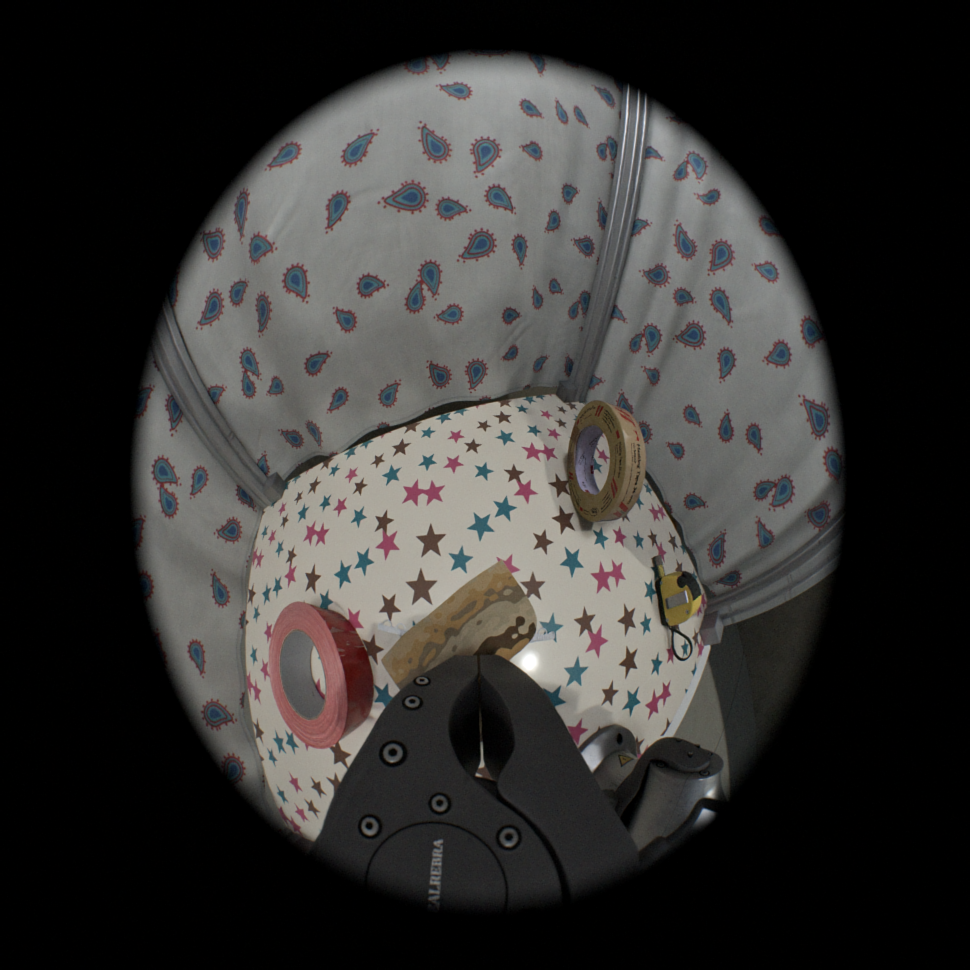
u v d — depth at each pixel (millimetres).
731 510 104
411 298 177
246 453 119
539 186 85
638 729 65
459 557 194
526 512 230
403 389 268
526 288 223
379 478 241
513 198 99
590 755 59
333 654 81
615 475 149
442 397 335
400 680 112
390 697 100
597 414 176
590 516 193
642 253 116
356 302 141
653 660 112
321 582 147
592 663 129
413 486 238
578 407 388
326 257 76
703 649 90
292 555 151
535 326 290
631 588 172
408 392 278
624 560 194
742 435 75
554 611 165
